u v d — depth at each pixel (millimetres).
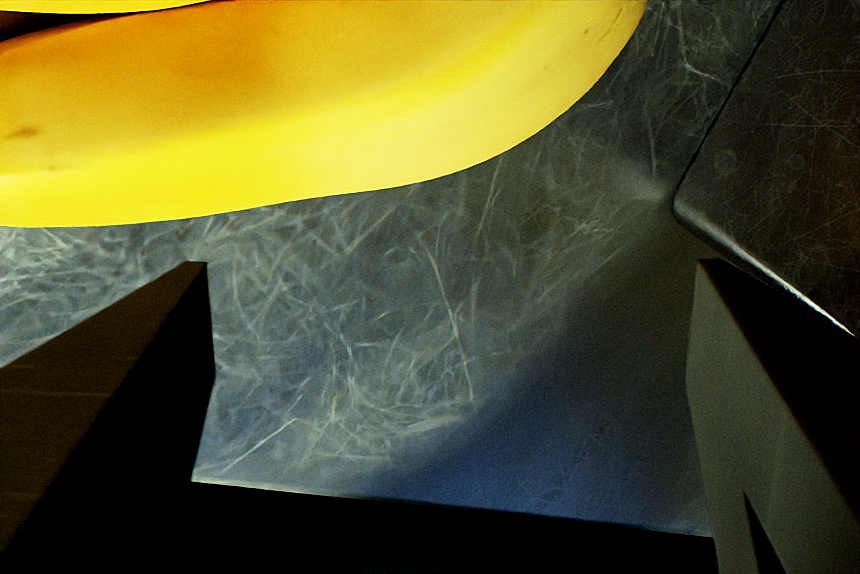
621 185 361
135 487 118
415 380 369
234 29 277
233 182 283
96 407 110
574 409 391
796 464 102
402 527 503
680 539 576
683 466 414
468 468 389
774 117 346
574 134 349
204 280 132
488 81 270
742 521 115
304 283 345
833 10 338
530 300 369
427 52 269
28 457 105
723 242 353
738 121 353
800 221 338
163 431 124
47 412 110
